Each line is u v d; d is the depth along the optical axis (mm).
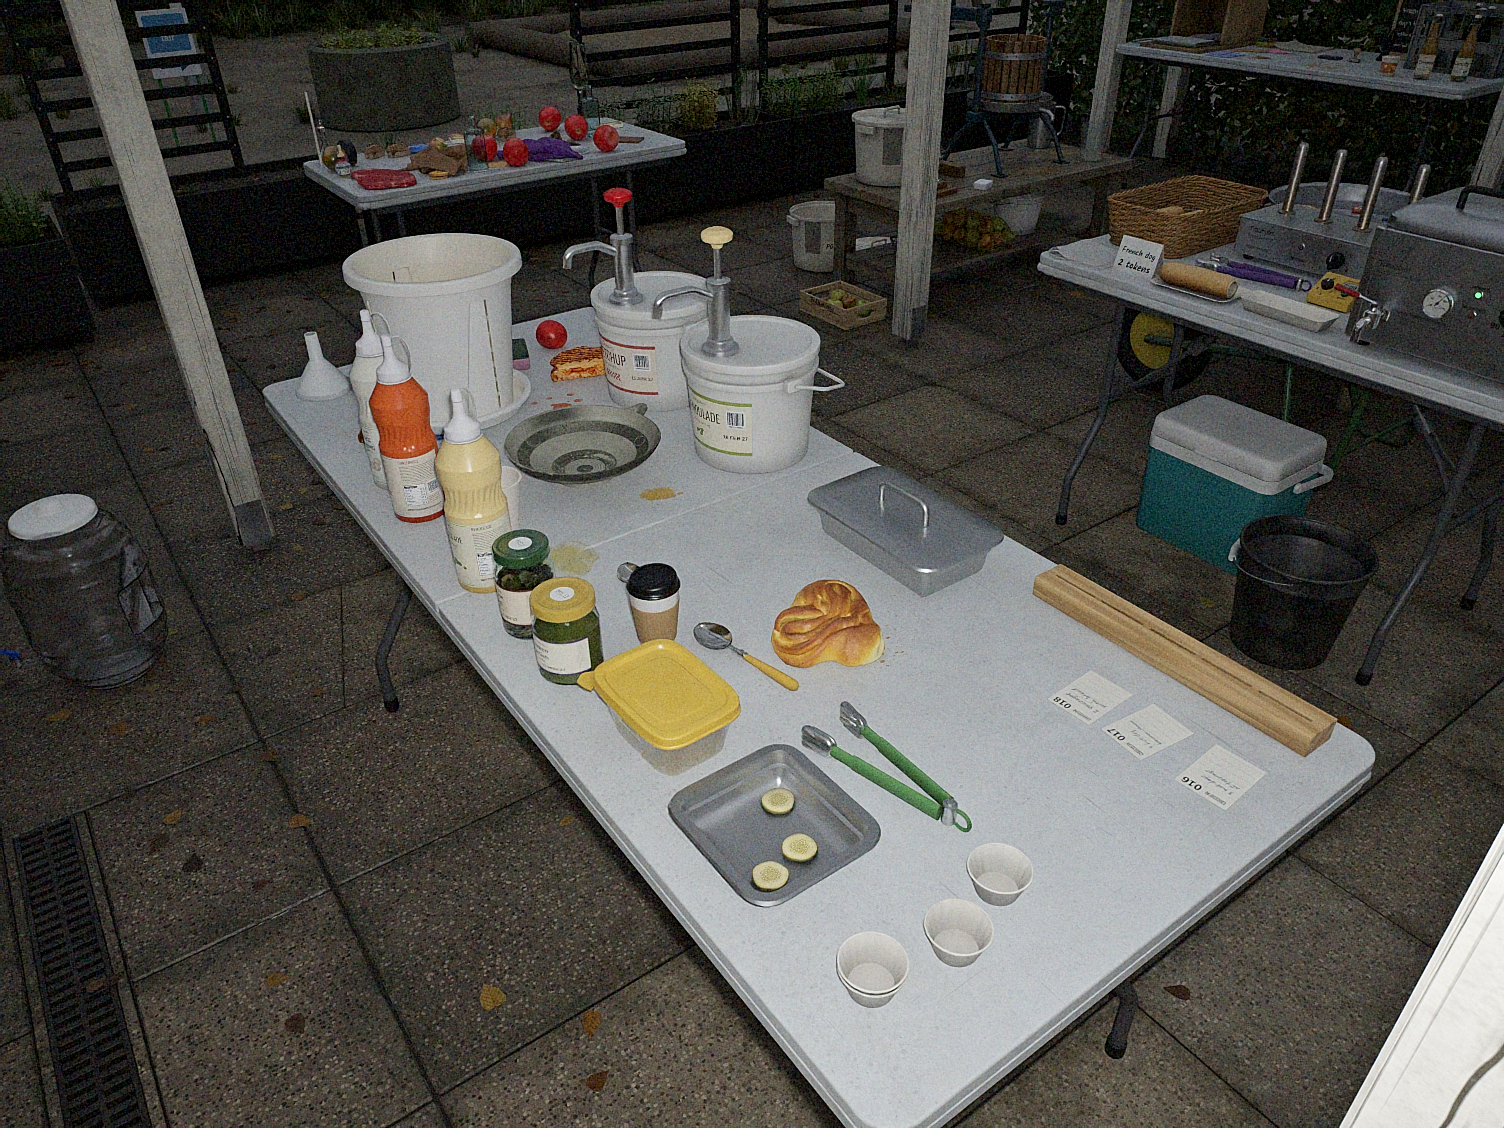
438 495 1626
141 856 2046
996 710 1251
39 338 4200
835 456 1793
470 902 1943
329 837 2080
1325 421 3539
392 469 1581
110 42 2242
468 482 1371
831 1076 876
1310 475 2706
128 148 2344
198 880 1995
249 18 12373
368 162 3676
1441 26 5033
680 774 1171
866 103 6398
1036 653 1339
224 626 2671
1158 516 2920
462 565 1448
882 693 1279
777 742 1211
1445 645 2527
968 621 1398
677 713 1147
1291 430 2735
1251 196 2788
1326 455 3338
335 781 2208
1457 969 315
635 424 1786
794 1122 1593
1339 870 1971
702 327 1768
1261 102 6157
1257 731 1213
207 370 2646
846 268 4679
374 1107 1622
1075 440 3450
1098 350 4079
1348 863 1984
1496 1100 319
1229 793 1132
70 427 3656
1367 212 2445
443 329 1775
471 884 1978
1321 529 2498
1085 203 5829
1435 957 323
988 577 1483
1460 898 1913
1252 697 1212
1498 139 4487
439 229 4944
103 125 2313
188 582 2840
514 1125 1596
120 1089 1652
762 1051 1690
